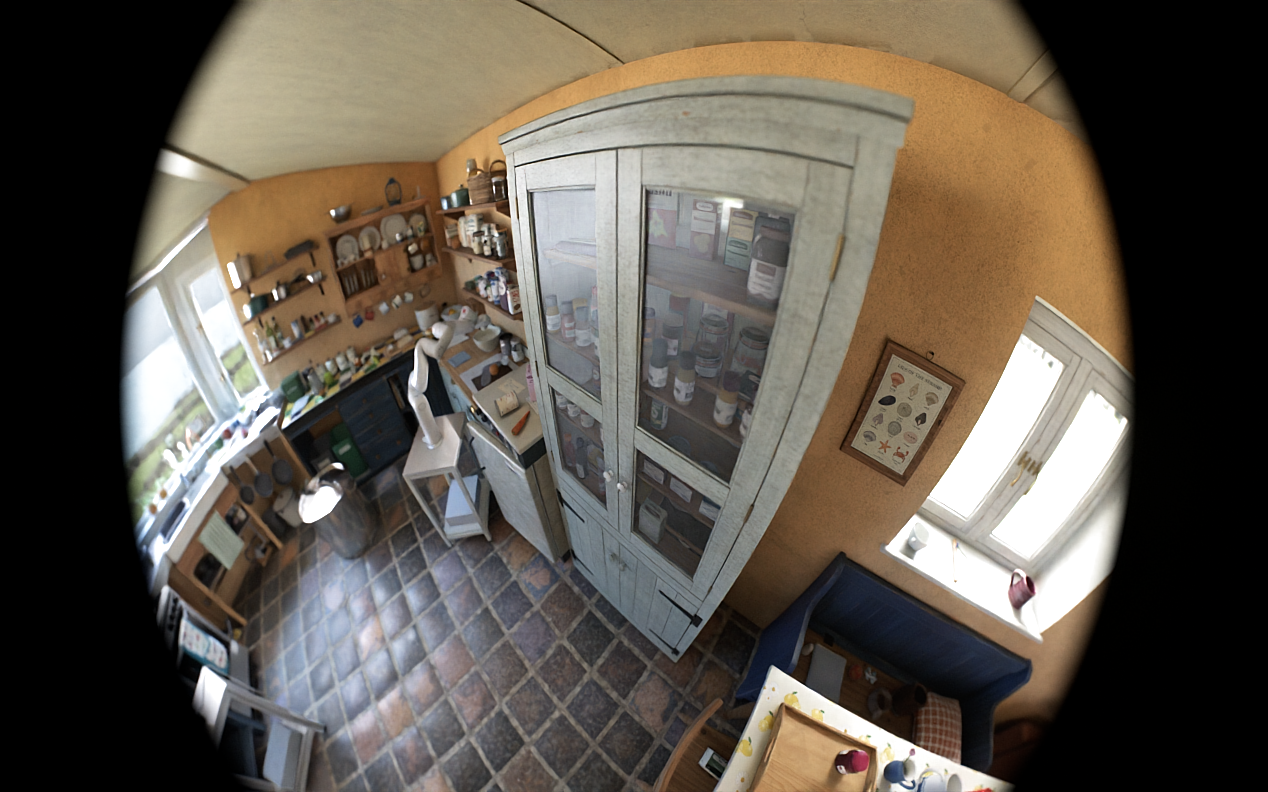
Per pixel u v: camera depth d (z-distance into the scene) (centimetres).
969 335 41.0
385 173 178.1
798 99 23.5
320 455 182.2
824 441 82.9
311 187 127.2
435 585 154.9
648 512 86.1
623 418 73.7
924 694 55.5
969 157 27.5
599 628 149.1
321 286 162.9
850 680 82.0
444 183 212.1
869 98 17.8
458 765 80.2
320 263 156.4
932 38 19.1
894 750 40.2
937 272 43.4
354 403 182.1
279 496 143.5
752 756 54.4
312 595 118.5
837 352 33.6
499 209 130.1
